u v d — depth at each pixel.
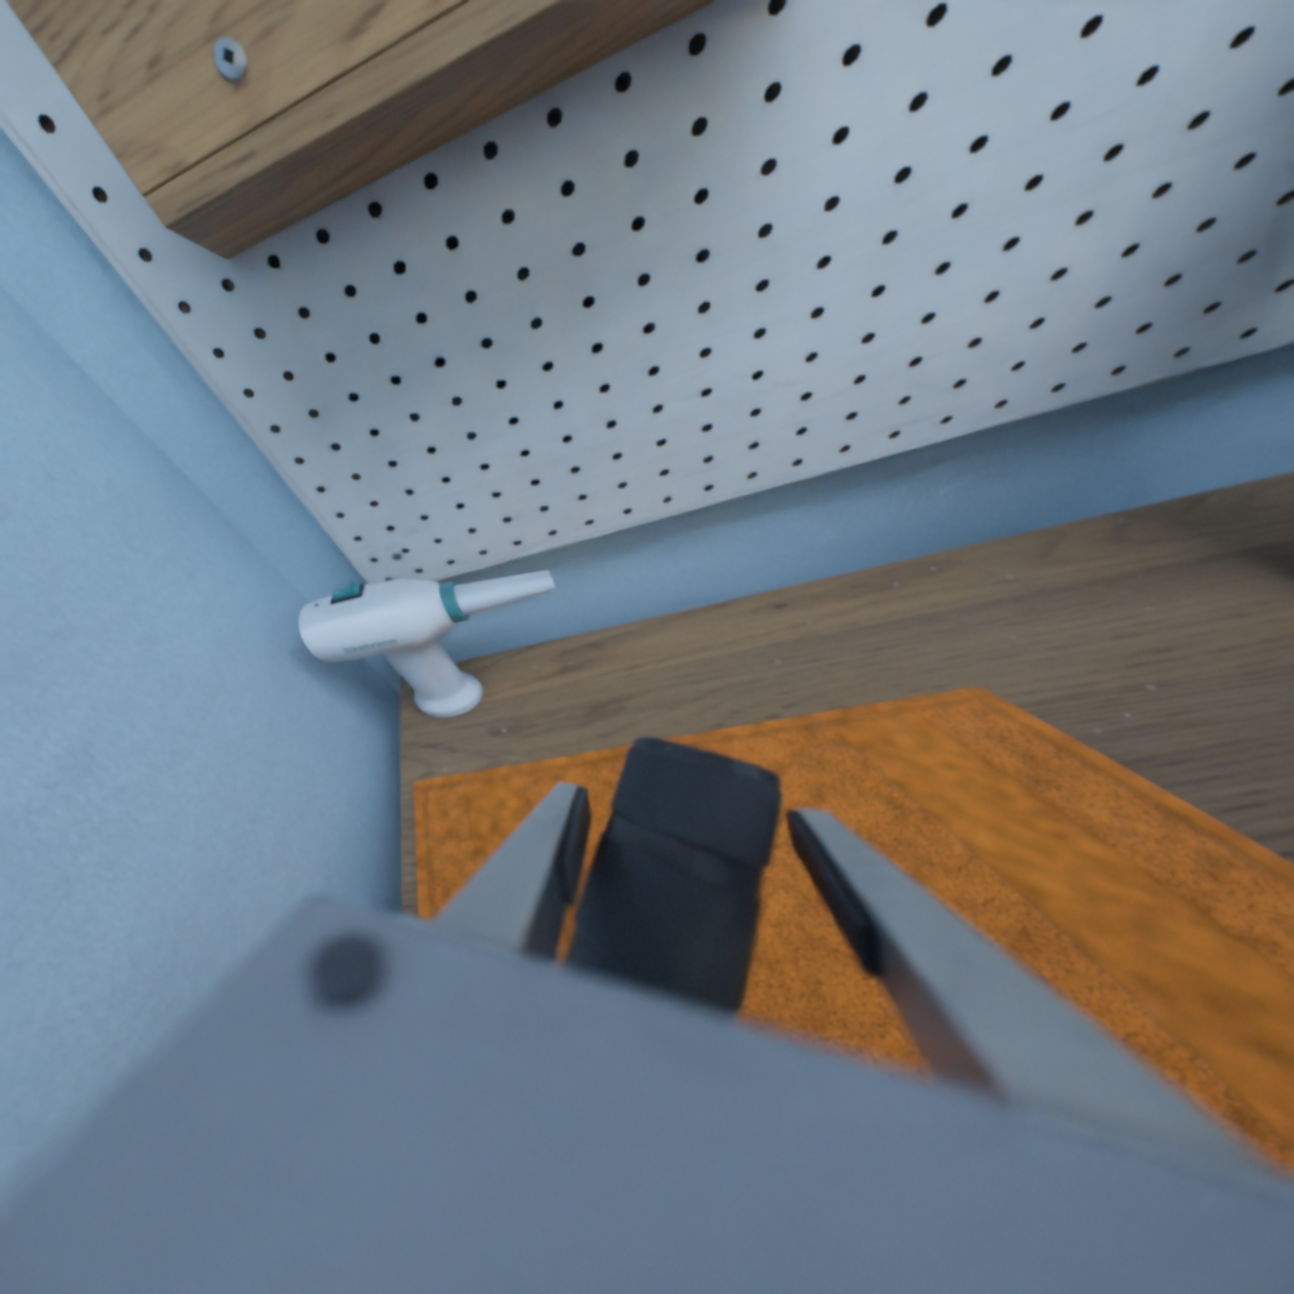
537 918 0.063
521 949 0.056
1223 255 0.200
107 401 0.255
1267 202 0.187
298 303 0.209
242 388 0.236
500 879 0.070
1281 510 0.256
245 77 0.122
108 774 0.163
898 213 0.188
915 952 0.050
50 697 0.157
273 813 0.232
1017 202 0.186
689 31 0.153
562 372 0.232
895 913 0.057
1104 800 0.180
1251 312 0.216
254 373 0.231
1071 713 0.211
